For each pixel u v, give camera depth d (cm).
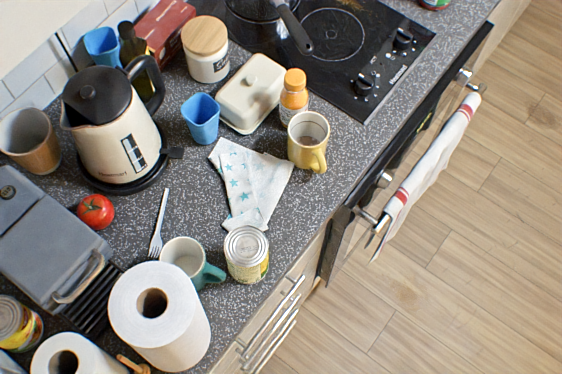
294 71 110.7
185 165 119.3
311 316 197.1
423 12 135.8
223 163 118.0
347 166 119.4
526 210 213.3
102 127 99.1
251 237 102.5
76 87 100.4
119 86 100.6
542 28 247.3
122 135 102.7
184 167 119.1
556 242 208.3
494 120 228.7
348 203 121.1
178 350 88.3
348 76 127.6
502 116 229.5
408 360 191.4
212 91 126.6
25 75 115.1
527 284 202.0
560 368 190.6
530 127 227.5
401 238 208.6
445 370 190.1
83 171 116.4
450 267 204.3
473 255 206.2
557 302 199.4
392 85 126.7
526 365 190.9
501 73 237.8
